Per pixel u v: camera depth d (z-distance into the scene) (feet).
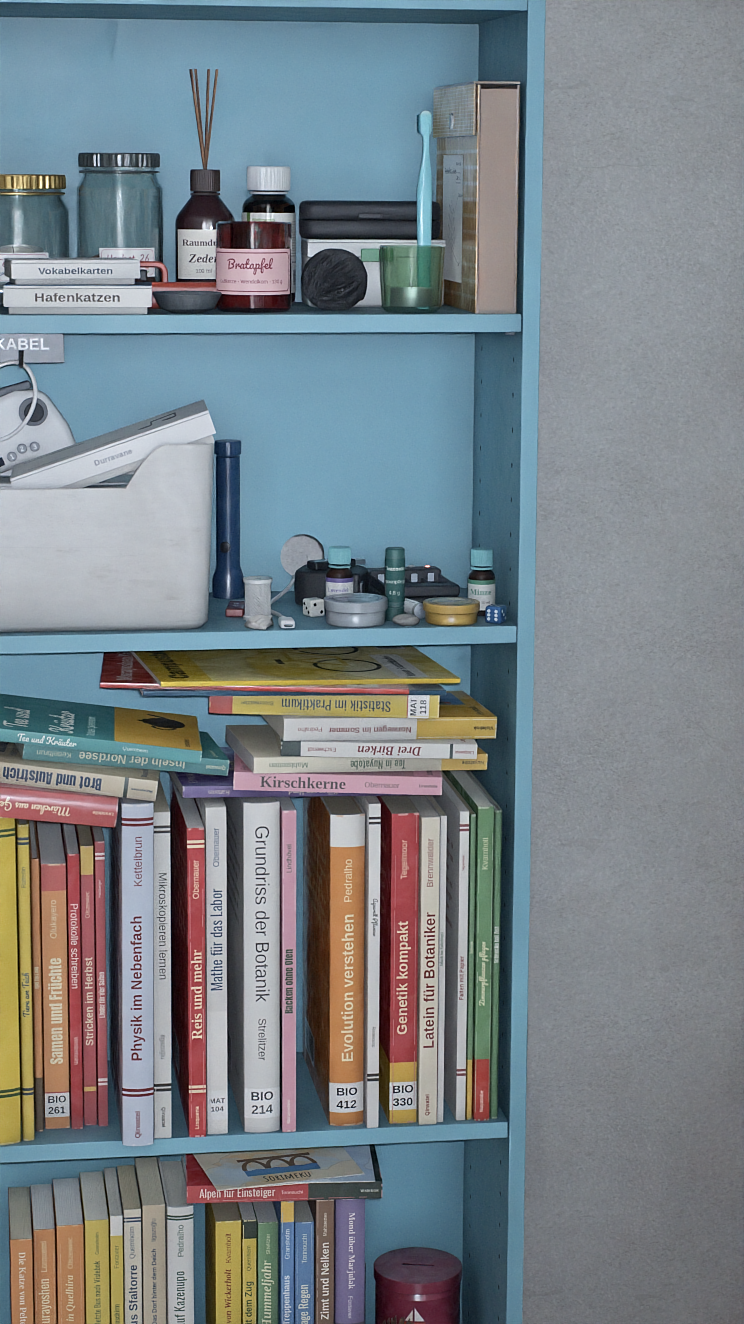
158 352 8.193
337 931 7.899
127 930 7.714
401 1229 8.851
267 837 7.788
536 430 7.667
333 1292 8.359
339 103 8.138
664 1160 9.905
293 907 7.832
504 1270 8.177
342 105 8.141
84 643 7.584
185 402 8.234
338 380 8.295
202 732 8.223
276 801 7.791
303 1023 8.611
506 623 7.812
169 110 8.064
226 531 8.195
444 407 8.363
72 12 7.675
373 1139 7.997
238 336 8.222
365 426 8.335
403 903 7.909
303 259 8.059
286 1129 7.956
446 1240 8.883
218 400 8.249
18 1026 7.796
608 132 9.164
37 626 7.603
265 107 8.106
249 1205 8.431
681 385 9.369
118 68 8.018
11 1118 7.832
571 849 9.623
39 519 7.531
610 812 9.620
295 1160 8.443
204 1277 8.775
